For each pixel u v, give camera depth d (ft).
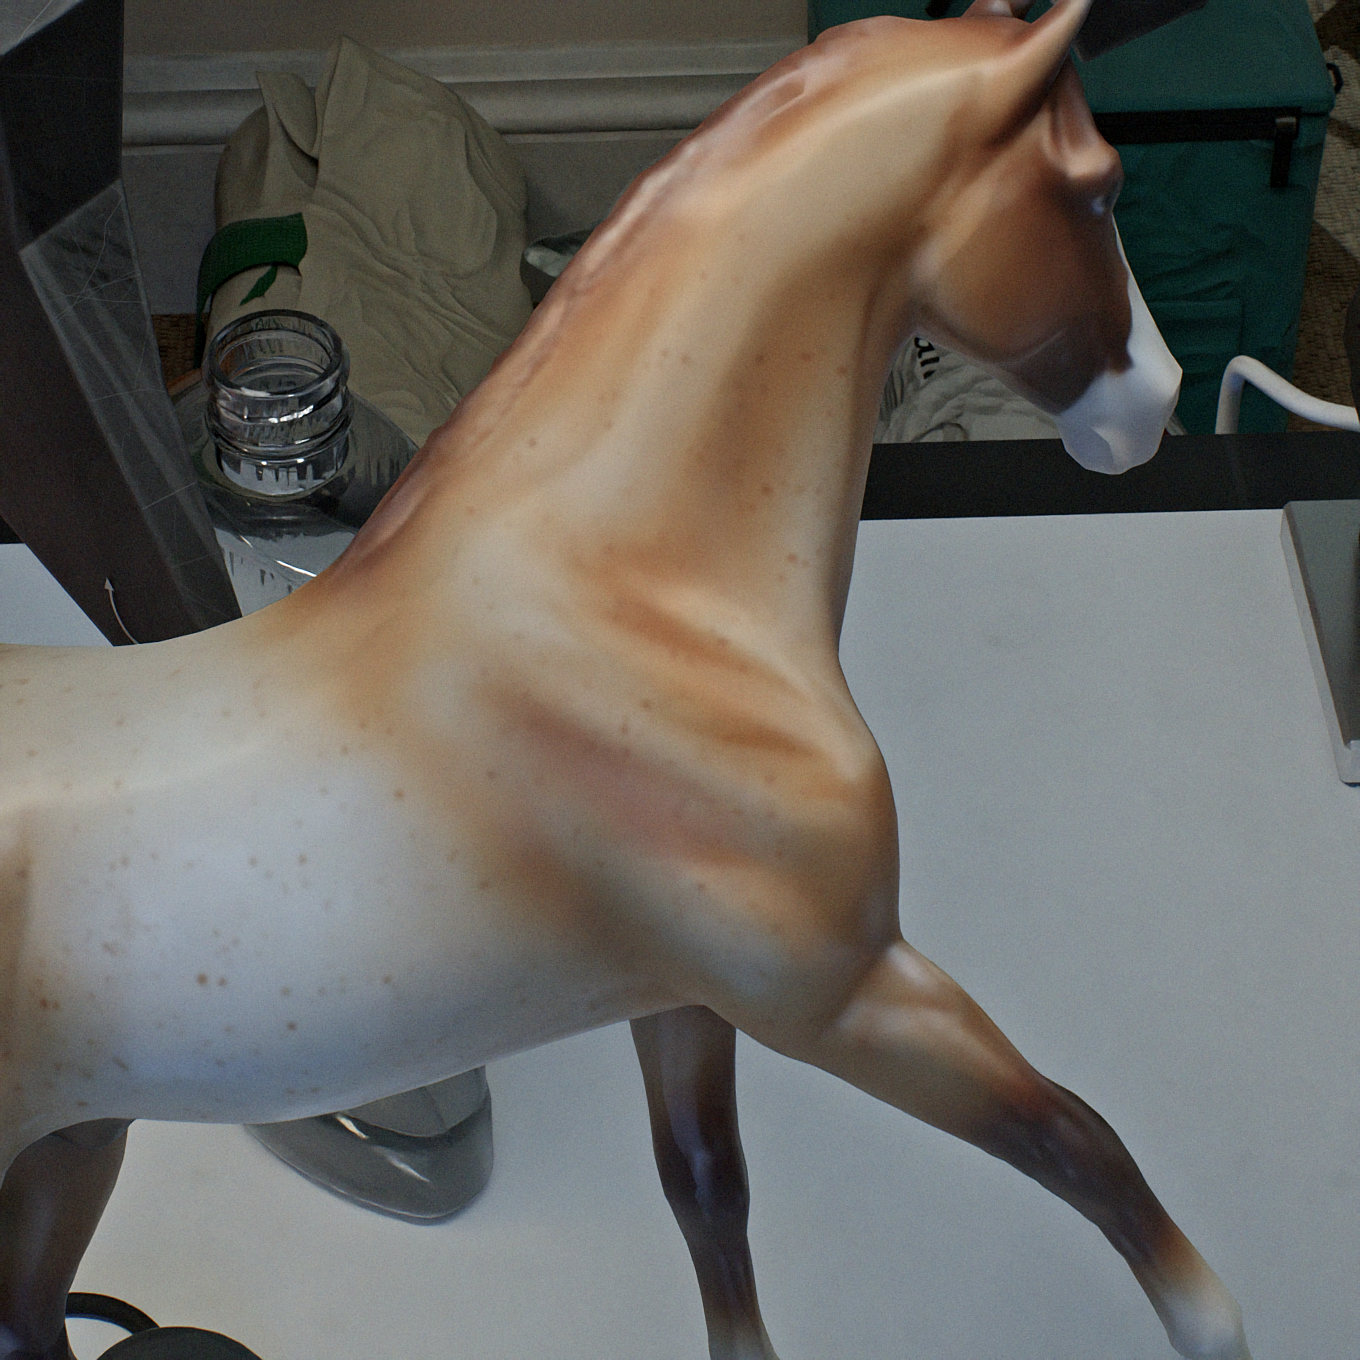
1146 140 6.729
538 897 1.215
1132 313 1.269
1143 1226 1.269
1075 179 1.232
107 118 1.354
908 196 1.215
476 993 1.220
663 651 1.200
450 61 7.379
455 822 1.204
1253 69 6.755
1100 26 1.426
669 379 1.208
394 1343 2.440
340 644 1.222
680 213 1.218
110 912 1.202
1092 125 1.241
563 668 1.198
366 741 1.206
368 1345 2.439
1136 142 6.731
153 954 1.199
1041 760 2.832
